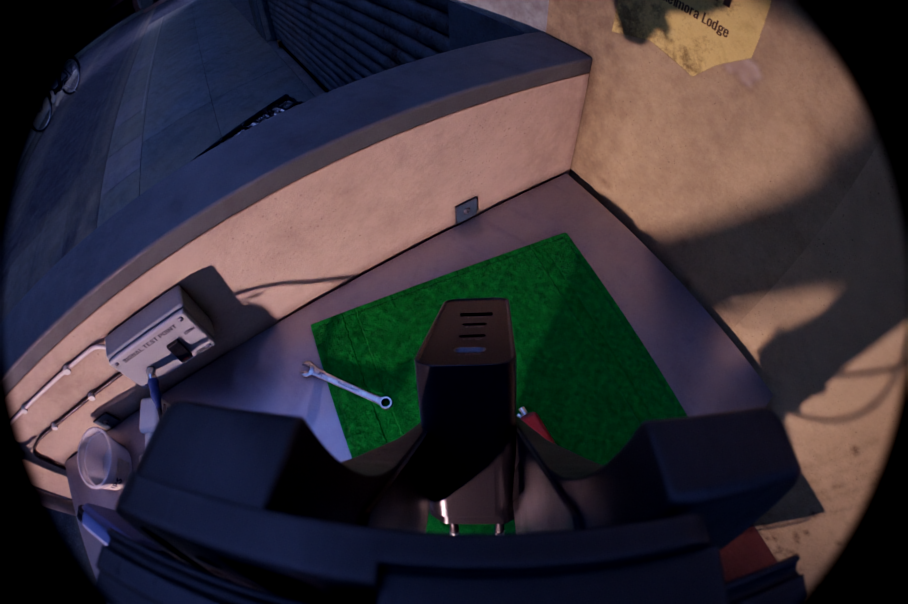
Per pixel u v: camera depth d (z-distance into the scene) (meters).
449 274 0.610
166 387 0.523
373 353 0.549
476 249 0.637
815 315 0.390
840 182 0.283
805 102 0.277
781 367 0.480
